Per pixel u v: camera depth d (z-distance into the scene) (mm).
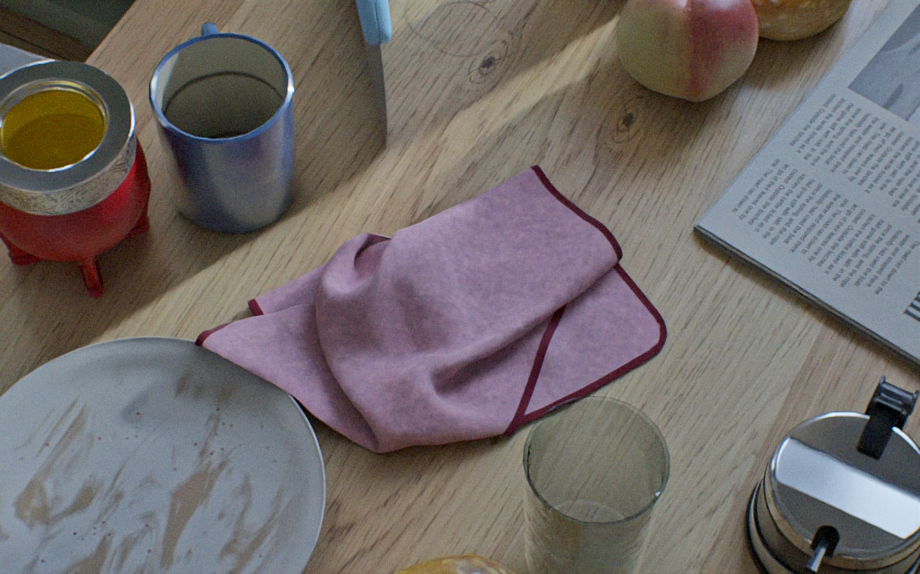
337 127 1170
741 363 1078
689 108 1180
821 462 977
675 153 1160
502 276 1098
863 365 1078
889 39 1201
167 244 1121
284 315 1076
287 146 1087
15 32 2195
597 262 1096
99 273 1101
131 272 1109
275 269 1111
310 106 1178
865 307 1090
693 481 1036
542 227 1122
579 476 1038
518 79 1191
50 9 2034
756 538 999
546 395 1063
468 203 1125
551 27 1215
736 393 1067
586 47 1206
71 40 2189
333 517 1023
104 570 998
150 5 1223
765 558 995
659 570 1007
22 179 1006
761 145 1164
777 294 1104
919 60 1192
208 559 1002
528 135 1167
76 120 1079
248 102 1132
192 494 1023
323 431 1052
